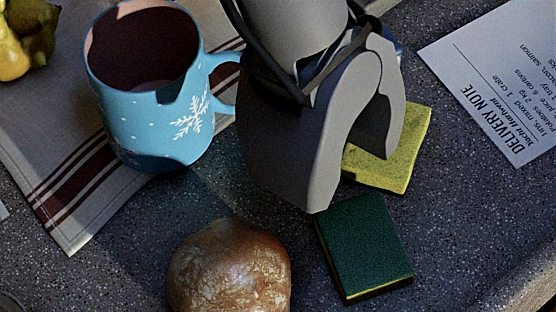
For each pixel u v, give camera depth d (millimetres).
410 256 848
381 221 840
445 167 889
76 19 995
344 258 825
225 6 641
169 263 817
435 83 935
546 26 959
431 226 861
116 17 851
